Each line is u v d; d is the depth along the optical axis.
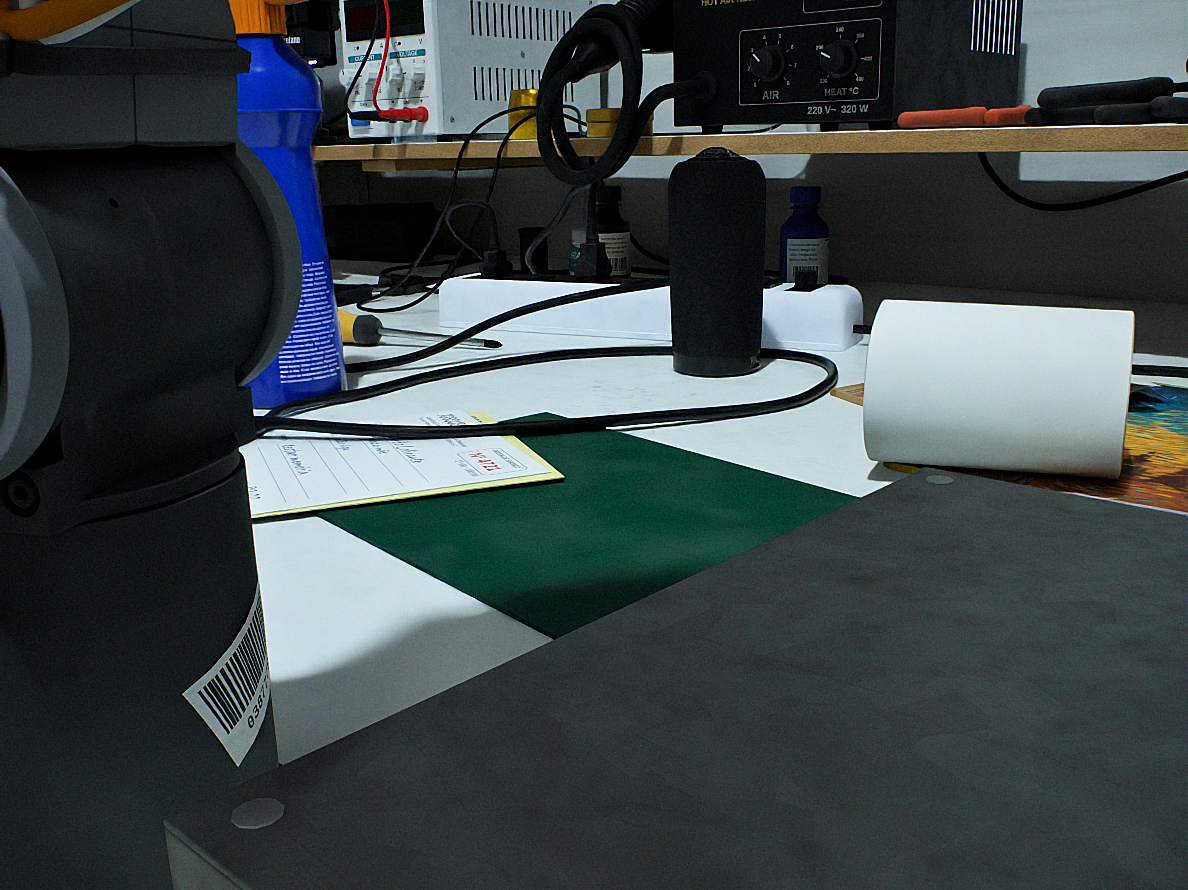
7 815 0.194
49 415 0.175
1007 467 0.470
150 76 0.198
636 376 0.723
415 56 1.093
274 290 0.233
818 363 0.738
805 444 0.554
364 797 0.108
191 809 0.107
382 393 0.689
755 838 0.100
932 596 0.151
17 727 0.193
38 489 0.182
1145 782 0.107
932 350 0.463
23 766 0.195
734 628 0.143
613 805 0.106
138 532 0.197
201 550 0.207
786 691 0.126
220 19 0.216
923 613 0.146
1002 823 0.101
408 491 0.480
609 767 0.112
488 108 1.150
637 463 0.522
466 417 0.614
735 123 0.874
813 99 0.827
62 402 0.180
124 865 0.208
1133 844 0.097
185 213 0.206
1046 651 0.134
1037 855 0.096
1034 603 0.148
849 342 0.799
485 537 0.429
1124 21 0.949
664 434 0.579
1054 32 0.990
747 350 0.711
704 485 0.486
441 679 0.320
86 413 0.190
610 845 0.100
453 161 1.196
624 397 0.665
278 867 0.098
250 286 0.224
